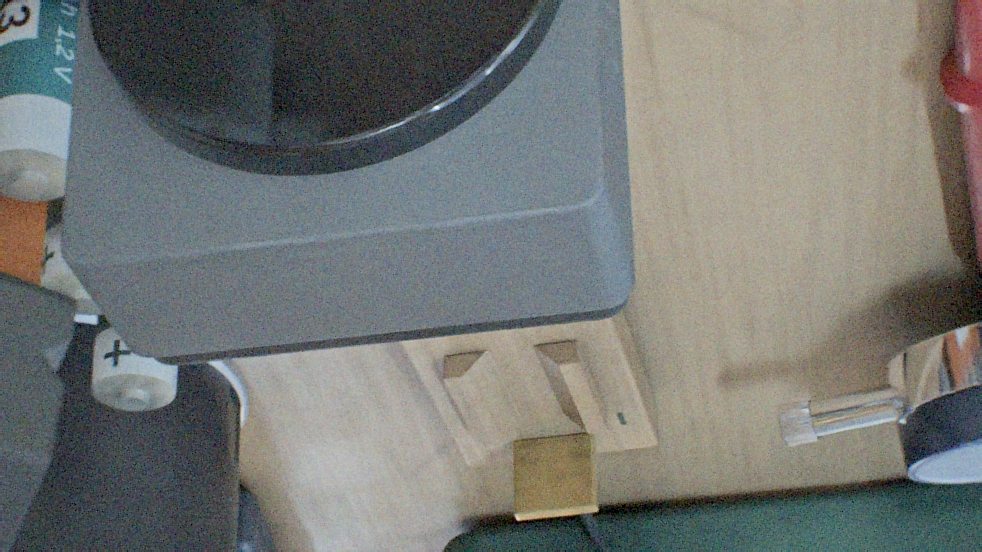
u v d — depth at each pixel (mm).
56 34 346
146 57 213
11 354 119
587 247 206
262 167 208
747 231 462
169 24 214
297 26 211
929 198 452
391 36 208
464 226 202
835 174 443
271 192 208
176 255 206
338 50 209
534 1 207
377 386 519
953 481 498
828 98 420
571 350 470
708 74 413
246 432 538
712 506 570
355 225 204
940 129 430
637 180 444
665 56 408
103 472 432
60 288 369
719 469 561
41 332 122
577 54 208
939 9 397
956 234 464
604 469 560
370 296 213
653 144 433
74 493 428
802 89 418
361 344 224
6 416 115
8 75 342
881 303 489
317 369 511
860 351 508
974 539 551
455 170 205
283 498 572
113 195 211
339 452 549
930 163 440
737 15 398
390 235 204
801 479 567
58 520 425
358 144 204
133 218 209
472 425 492
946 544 552
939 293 485
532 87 208
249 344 221
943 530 554
